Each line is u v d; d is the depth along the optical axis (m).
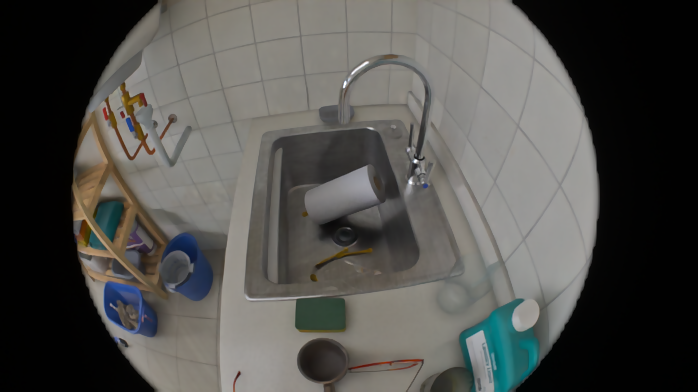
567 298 0.243
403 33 0.777
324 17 0.720
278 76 0.871
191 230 1.490
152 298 1.397
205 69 0.796
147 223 1.351
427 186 0.646
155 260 1.445
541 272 0.348
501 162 0.478
